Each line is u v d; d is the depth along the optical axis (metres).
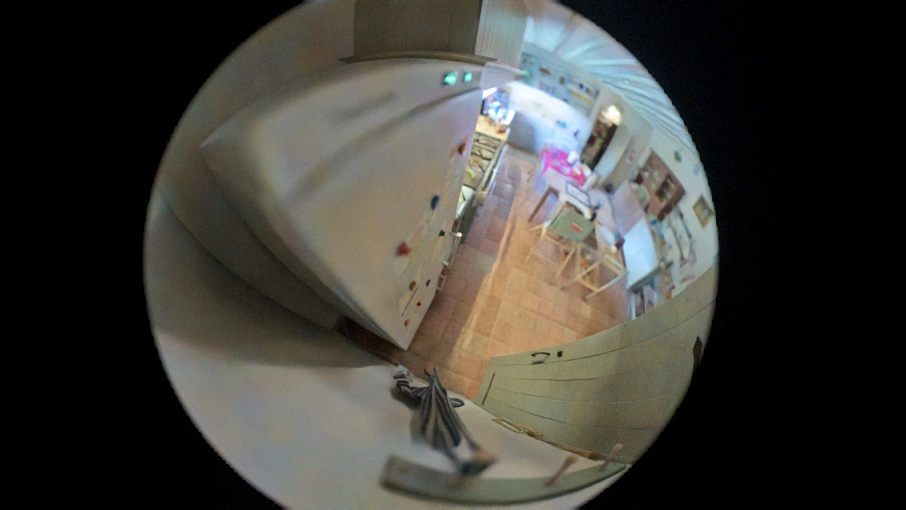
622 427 0.160
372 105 0.133
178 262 0.117
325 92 0.085
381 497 0.070
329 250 0.176
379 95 0.132
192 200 0.225
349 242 0.205
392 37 0.388
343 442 0.154
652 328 0.257
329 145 0.120
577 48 0.748
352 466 0.110
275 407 0.131
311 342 0.628
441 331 1.783
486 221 2.500
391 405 0.446
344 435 0.174
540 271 2.183
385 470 0.122
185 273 0.133
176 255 0.116
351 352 1.058
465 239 2.139
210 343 0.110
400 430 0.291
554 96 2.599
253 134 0.058
